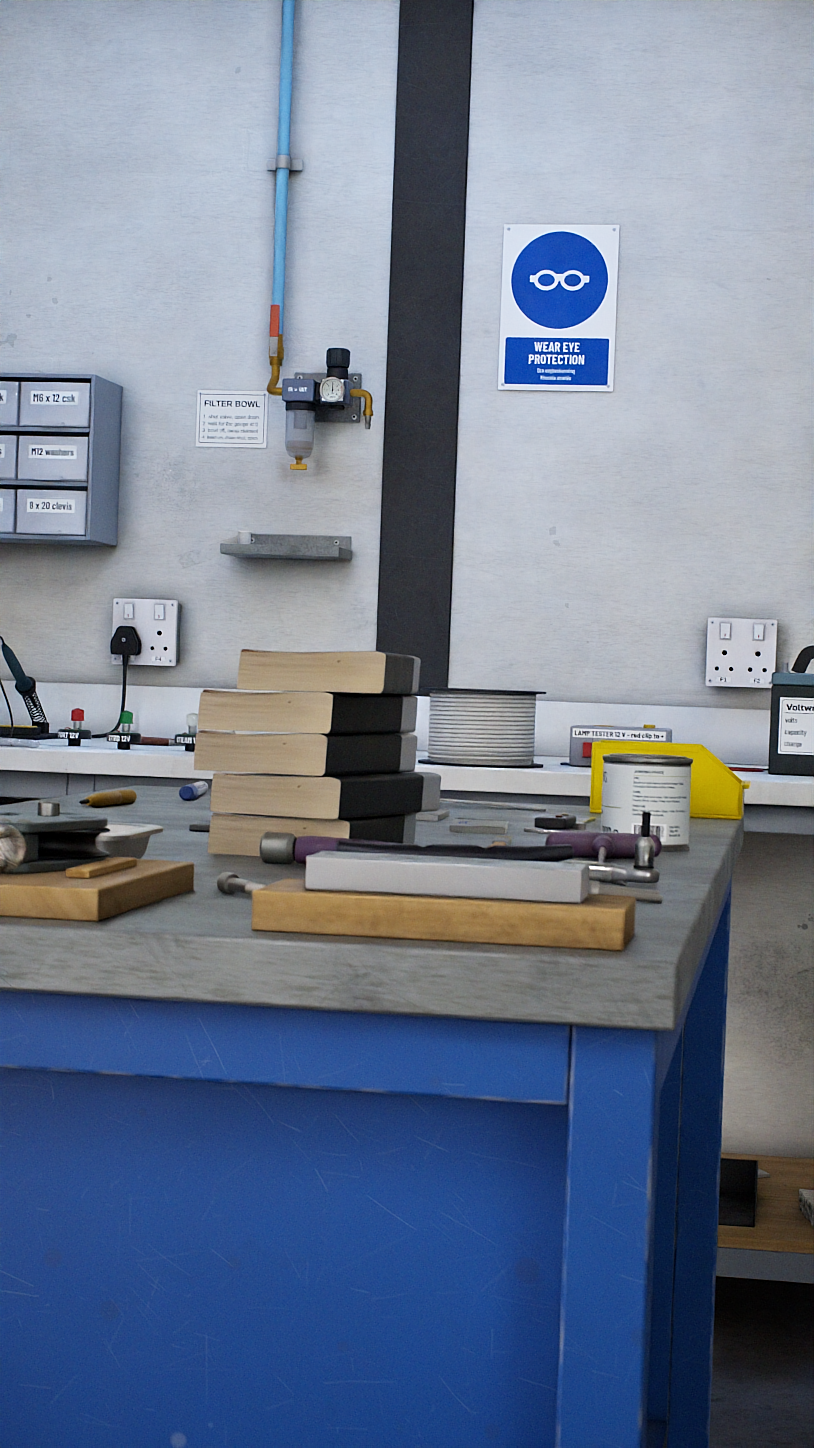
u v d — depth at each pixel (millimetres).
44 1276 1314
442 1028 1203
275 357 4208
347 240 4229
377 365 4224
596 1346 1193
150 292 4292
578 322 4159
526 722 3592
